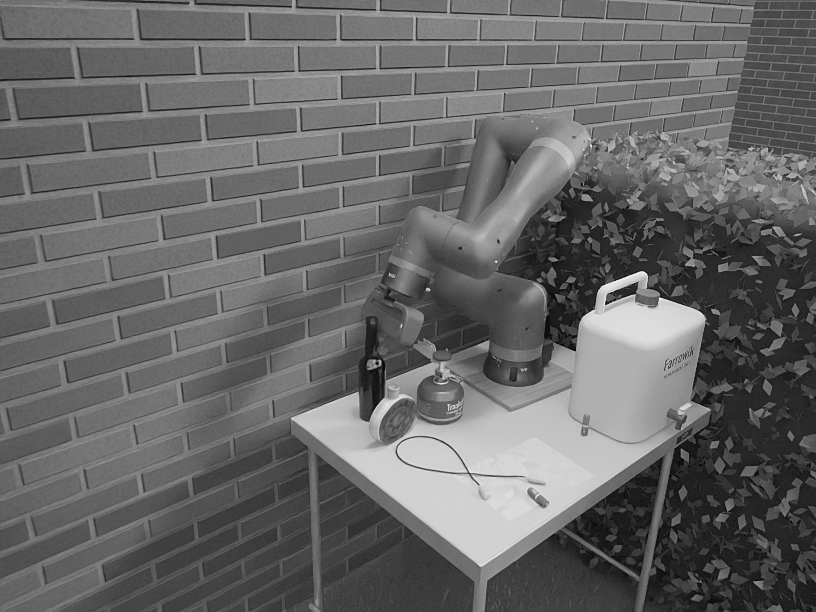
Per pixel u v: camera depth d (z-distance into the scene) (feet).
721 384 5.634
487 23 5.805
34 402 4.253
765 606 5.913
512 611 6.388
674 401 5.090
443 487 4.418
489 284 5.523
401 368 6.383
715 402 5.766
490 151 5.691
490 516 4.169
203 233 4.678
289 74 4.748
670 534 6.302
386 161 5.528
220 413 5.193
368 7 4.989
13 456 4.266
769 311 5.120
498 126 5.672
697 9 7.889
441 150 5.894
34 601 4.649
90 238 4.179
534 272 7.317
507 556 3.942
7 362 4.078
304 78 4.819
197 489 5.265
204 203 4.618
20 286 4.000
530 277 7.296
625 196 5.874
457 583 6.691
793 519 5.486
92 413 4.524
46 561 4.636
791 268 5.052
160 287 4.575
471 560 3.835
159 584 5.295
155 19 4.051
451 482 4.468
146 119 4.190
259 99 4.644
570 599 6.538
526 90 6.400
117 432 4.681
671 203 5.514
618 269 6.246
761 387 5.490
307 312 5.457
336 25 4.866
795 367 5.088
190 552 5.399
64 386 4.361
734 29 8.587
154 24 4.055
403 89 5.426
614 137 7.096
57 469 4.480
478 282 5.573
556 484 4.472
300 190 5.089
